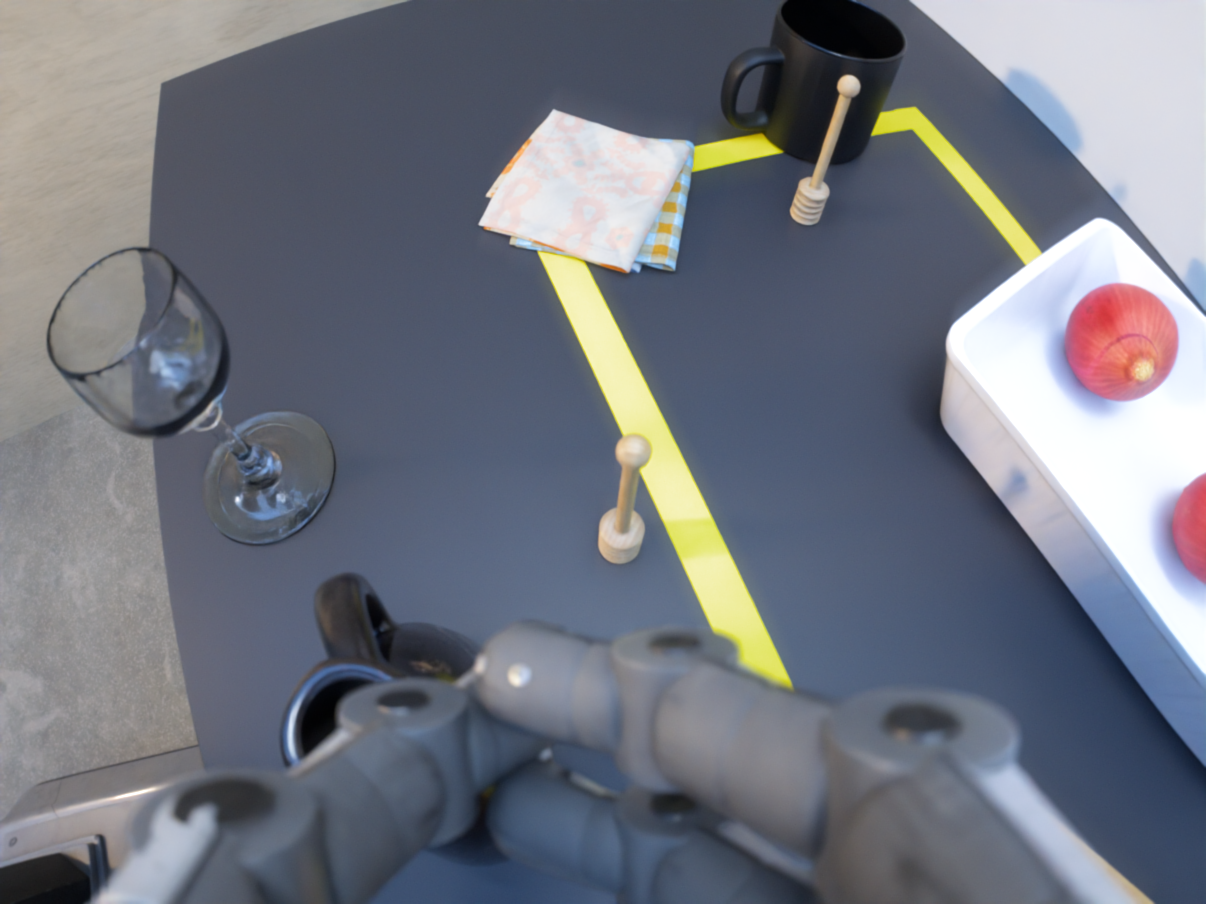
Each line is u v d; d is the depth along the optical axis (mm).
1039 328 374
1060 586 318
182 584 308
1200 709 249
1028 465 292
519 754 95
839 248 413
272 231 410
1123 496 332
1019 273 323
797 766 57
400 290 389
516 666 85
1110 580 273
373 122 458
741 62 395
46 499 1116
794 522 332
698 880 69
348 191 425
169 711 965
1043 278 334
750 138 456
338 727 163
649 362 370
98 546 1081
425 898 252
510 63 491
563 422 353
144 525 1105
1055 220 440
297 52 505
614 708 78
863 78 377
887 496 339
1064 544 298
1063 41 439
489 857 205
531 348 373
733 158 445
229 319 378
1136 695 291
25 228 832
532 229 401
